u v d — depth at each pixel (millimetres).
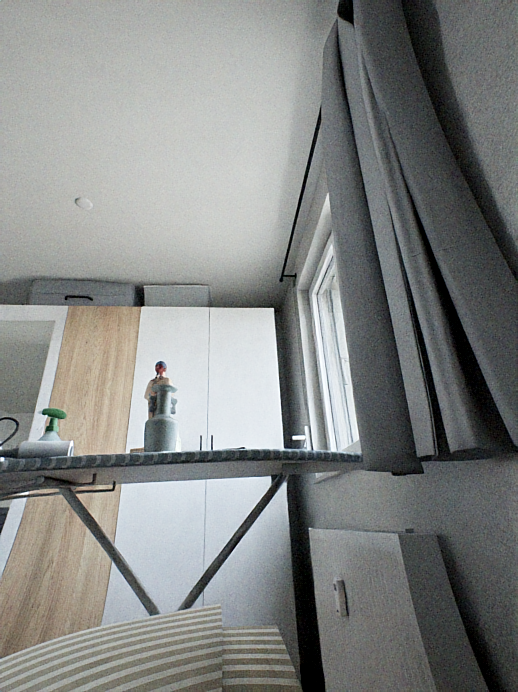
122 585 1917
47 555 1947
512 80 745
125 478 1029
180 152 1896
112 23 1475
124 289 2751
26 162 1938
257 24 1468
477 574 817
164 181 2048
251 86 1636
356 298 964
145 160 1930
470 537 826
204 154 1911
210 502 2104
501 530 742
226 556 921
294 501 2723
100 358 2399
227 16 1449
